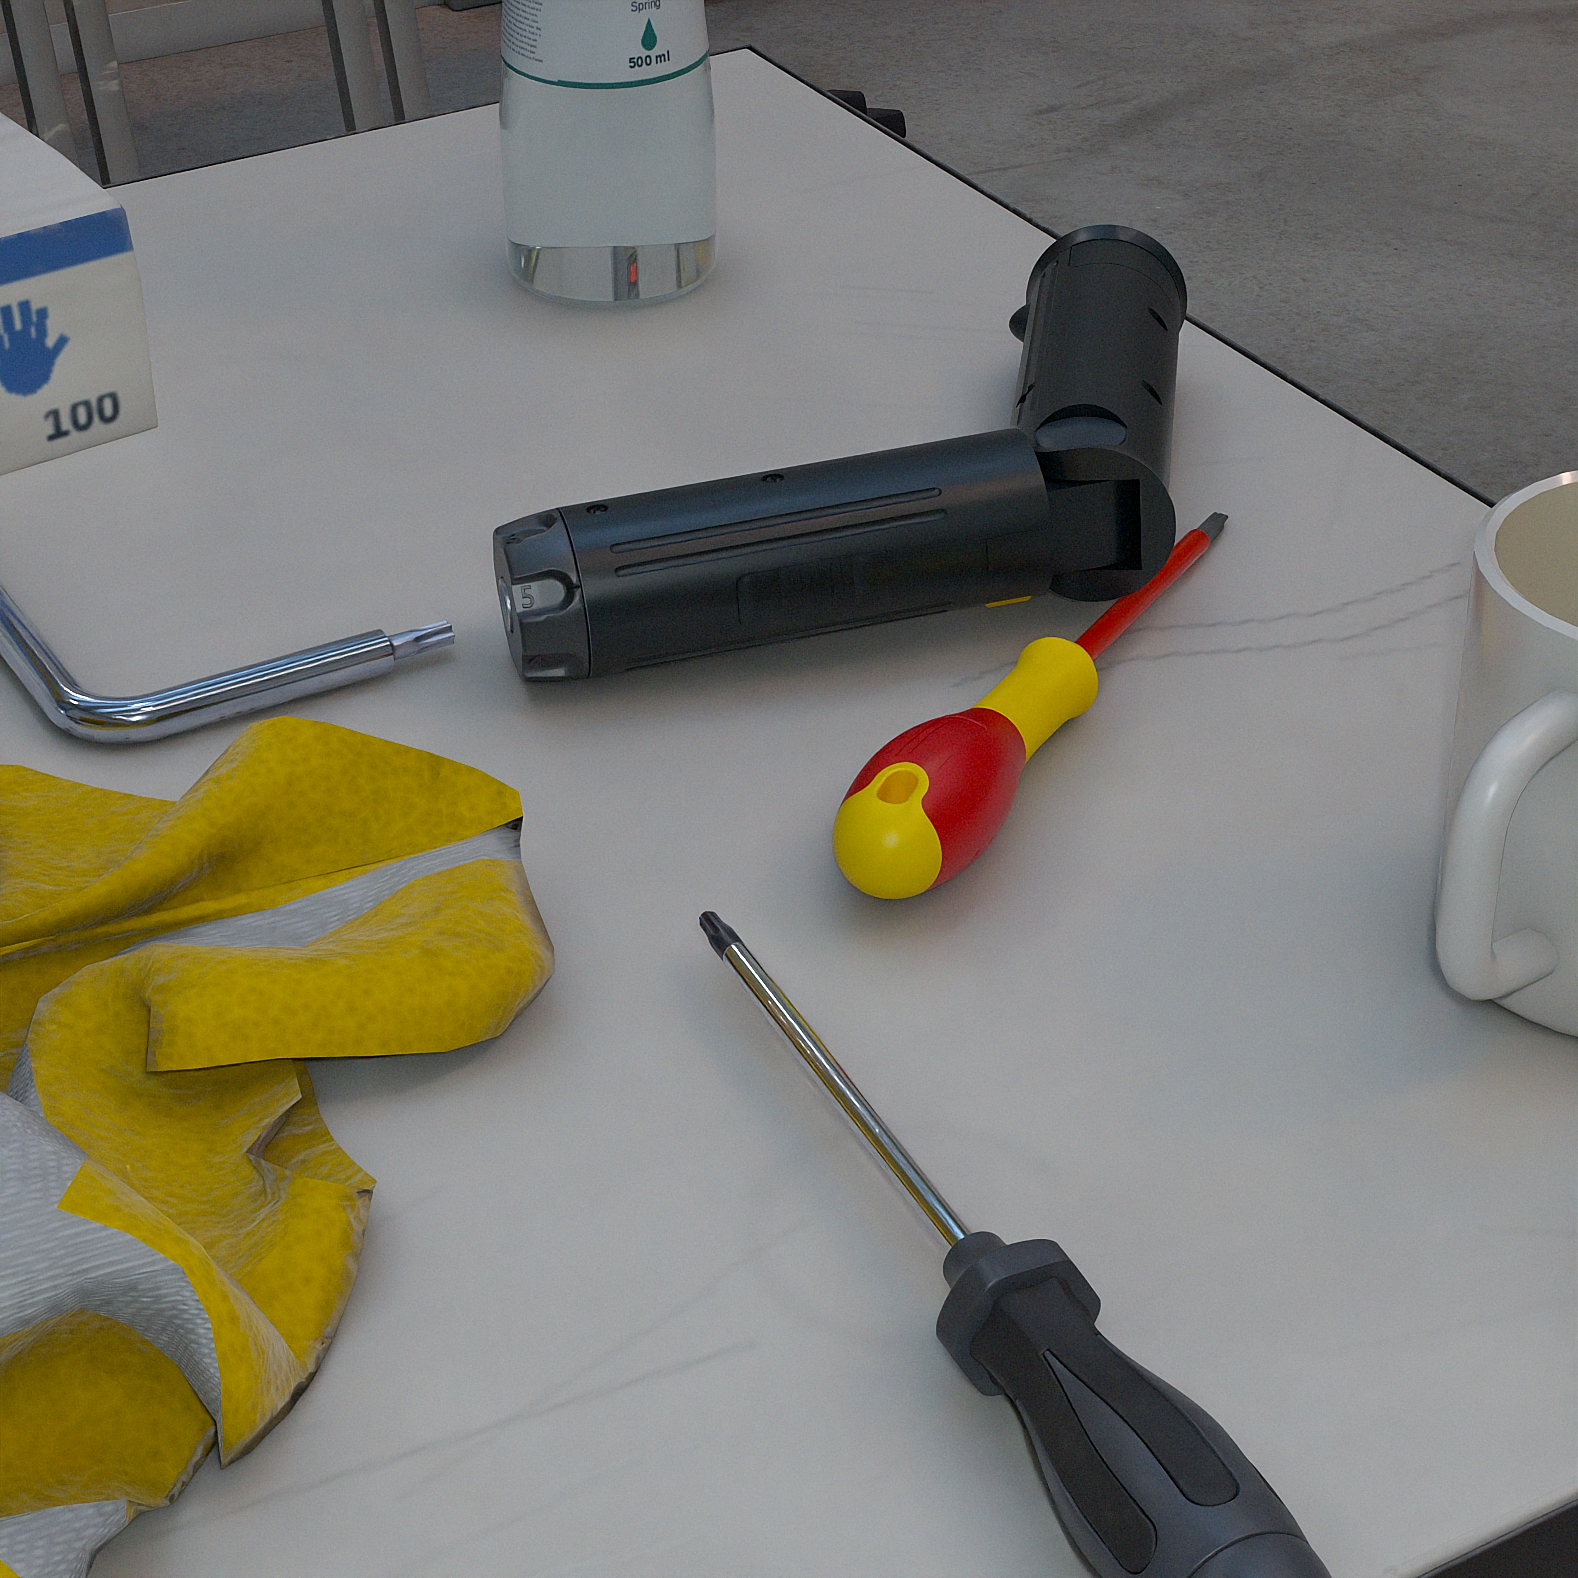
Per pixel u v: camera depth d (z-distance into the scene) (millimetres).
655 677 831
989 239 1048
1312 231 2832
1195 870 761
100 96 2639
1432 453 2499
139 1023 695
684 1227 659
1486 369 2615
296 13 3214
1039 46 3186
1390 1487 600
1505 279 2751
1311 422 944
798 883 757
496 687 827
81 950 717
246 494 910
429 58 3164
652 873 760
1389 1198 666
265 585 869
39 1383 598
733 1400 619
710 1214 662
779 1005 694
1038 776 793
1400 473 919
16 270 895
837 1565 585
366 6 3246
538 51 967
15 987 709
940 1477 602
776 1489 600
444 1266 650
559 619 804
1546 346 2648
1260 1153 678
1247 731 809
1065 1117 687
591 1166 675
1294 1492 599
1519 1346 631
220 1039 677
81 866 762
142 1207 593
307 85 3109
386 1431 613
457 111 1138
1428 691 824
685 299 1012
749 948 736
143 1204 594
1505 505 702
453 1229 659
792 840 771
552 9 958
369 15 3252
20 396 912
